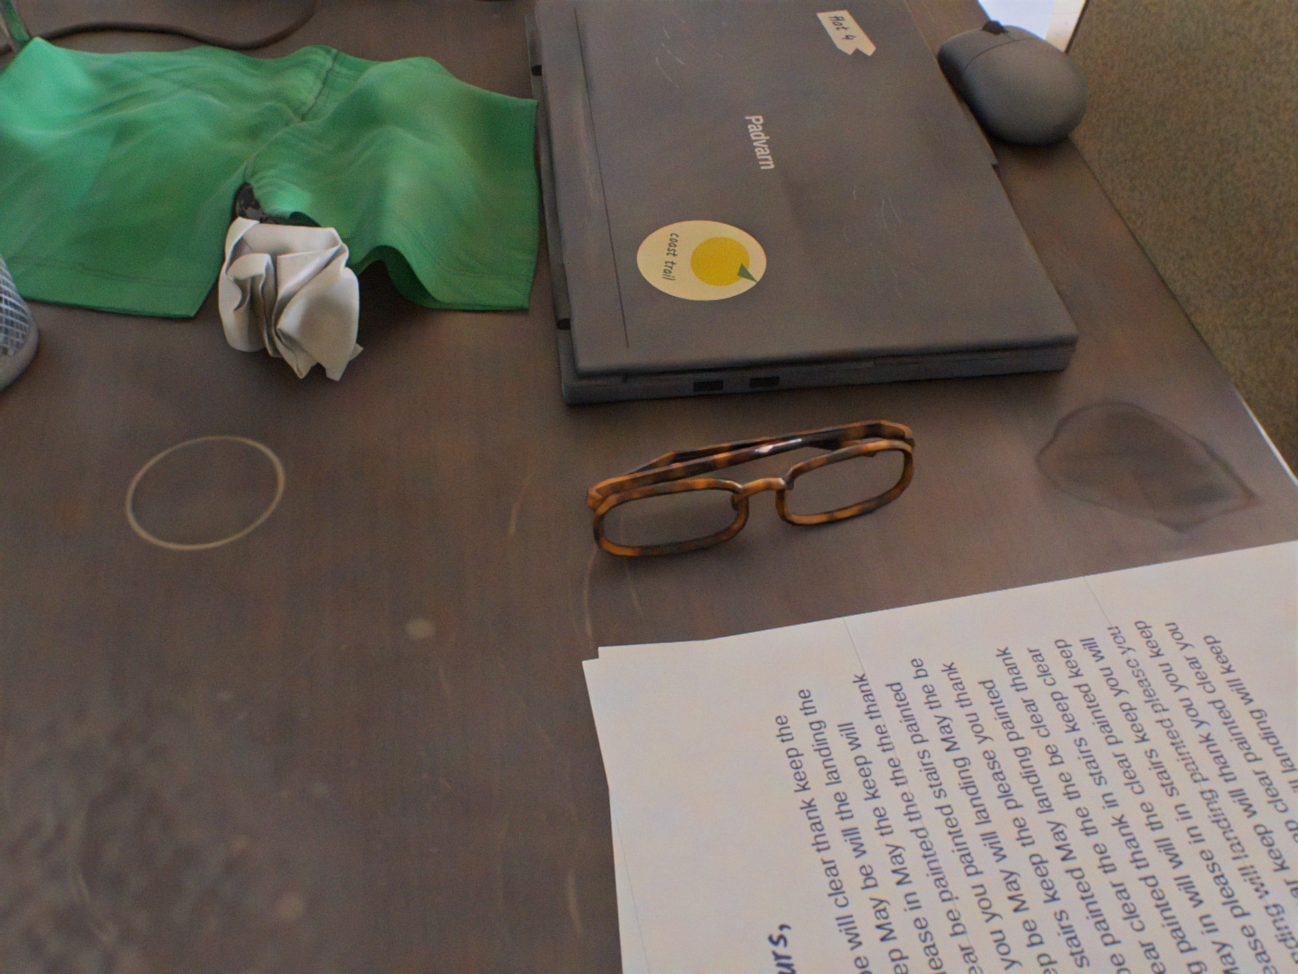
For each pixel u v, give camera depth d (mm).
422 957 390
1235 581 491
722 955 389
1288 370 744
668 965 387
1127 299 610
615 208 614
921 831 418
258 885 405
